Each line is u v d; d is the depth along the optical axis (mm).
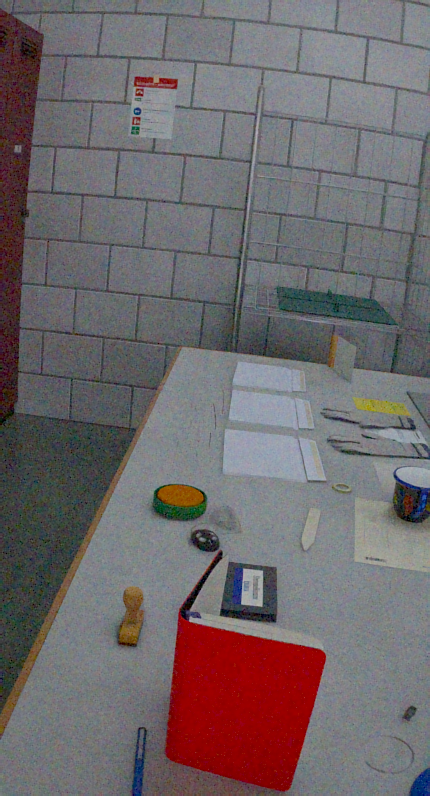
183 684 575
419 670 775
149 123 3072
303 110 3005
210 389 1789
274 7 2863
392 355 3320
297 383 1911
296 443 1483
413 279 3198
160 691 709
